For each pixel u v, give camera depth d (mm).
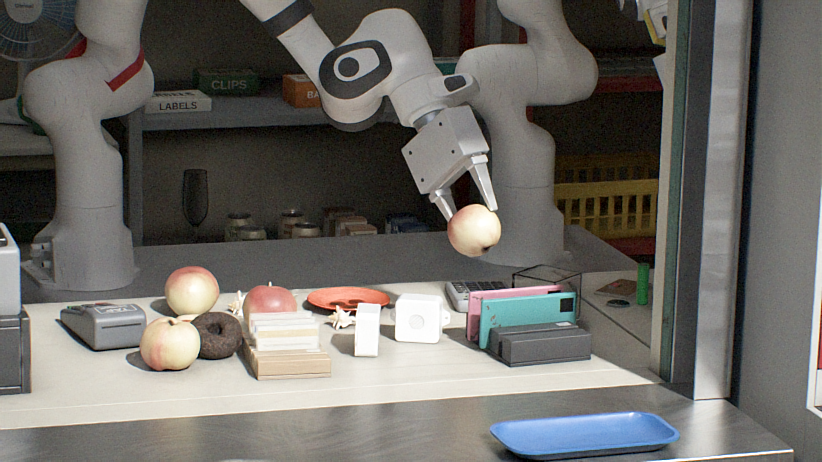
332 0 5758
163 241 5736
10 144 5139
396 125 5883
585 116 6025
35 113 3935
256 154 5795
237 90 5546
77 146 3982
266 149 5799
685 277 3433
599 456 3154
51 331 3646
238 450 3141
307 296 3876
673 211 3431
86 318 3560
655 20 3668
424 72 3684
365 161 5882
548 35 4197
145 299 3834
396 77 3690
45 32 5314
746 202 3398
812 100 3185
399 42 3695
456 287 3886
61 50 5363
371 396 3378
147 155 5715
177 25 5660
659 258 3489
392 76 3690
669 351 3471
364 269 4229
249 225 5438
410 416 3296
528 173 4243
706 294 3360
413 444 3182
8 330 3317
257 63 5741
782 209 3288
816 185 3187
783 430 3319
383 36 3702
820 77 3159
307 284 4122
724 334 3384
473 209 3620
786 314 3293
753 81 3355
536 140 4233
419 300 3621
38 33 5567
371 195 5908
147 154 5715
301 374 3449
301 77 5447
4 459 3082
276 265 4240
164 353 3434
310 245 4384
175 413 3282
